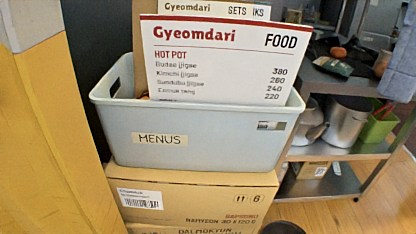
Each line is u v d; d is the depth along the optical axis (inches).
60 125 9.36
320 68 28.96
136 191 18.63
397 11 83.79
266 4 19.87
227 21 10.75
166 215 20.86
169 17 10.66
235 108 14.43
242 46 11.71
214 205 19.56
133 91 24.11
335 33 53.43
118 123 15.65
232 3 19.78
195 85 13.65
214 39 11.47
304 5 112.47
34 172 12.47
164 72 13.01
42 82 7.89
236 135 16.16
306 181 43.59
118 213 17.56
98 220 13.42
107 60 32.18
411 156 54.71
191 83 13.55
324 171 42.87
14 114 9.81
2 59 8.06
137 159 18.02
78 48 30.95
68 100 9.99
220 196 18.70
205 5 19.86
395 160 53.60
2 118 9.86
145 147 17.10
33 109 7.86
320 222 39.14
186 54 12.14
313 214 40.77
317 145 35.22
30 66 7.08
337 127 33.33
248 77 13.13
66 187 12.48
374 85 26.14
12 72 8.45
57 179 12.77
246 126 15.62
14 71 7.77
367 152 33.86
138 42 21.42
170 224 21.96
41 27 7.43
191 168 18.56
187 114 15.05
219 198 18.88
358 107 35.95
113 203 16.44
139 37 21.22
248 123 15.45
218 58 12.28
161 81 13.48
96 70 33.10
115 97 19.23
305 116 32.61
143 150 17.32
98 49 31.14
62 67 9.27
